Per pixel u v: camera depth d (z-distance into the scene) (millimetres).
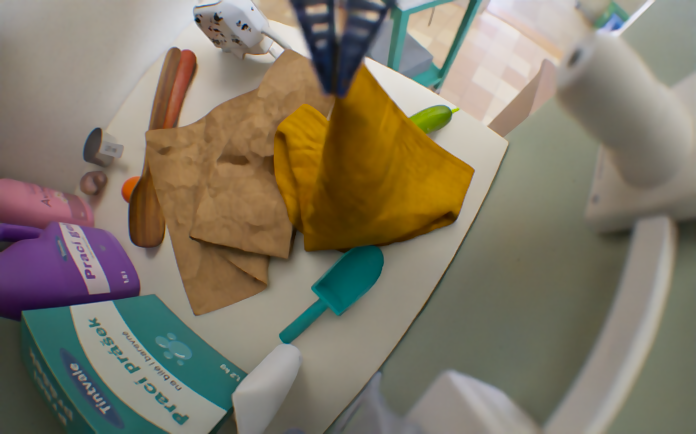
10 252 97
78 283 175
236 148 290
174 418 136
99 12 199
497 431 50
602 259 87
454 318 206
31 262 118
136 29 286
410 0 544
